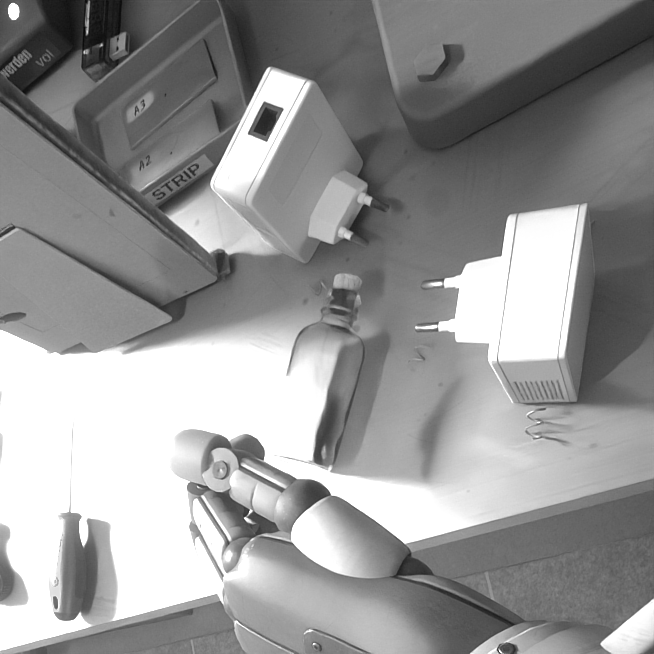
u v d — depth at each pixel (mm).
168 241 386
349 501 395
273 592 201
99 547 491
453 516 365
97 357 491
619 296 326
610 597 1069
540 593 1120
